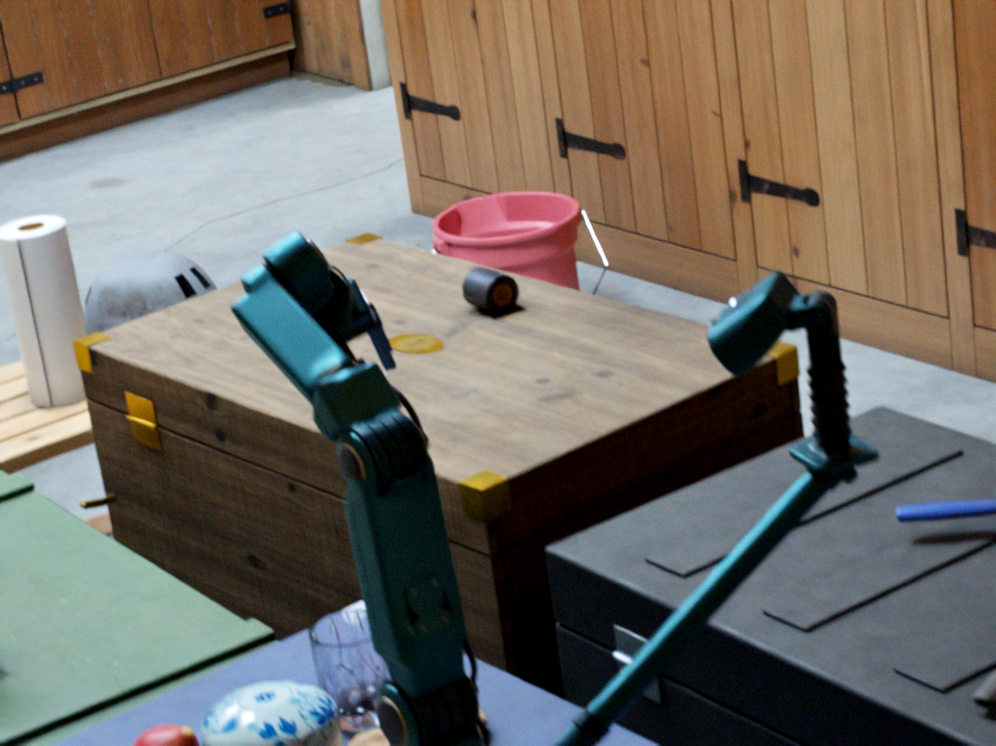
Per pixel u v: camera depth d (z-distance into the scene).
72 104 7.266
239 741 2.484
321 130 7.134
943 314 4.937
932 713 2.577
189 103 7.564
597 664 3.034
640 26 5.394
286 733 2.484
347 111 7.283
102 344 3.769
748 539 2.272
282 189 6.661
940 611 2.774
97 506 3.842
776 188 5.207
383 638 2.154
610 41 5.491
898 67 4.823
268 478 3.492
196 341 3.729
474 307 3.711
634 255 5.663
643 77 5.440
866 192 5.001
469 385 3.432
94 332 3.817
